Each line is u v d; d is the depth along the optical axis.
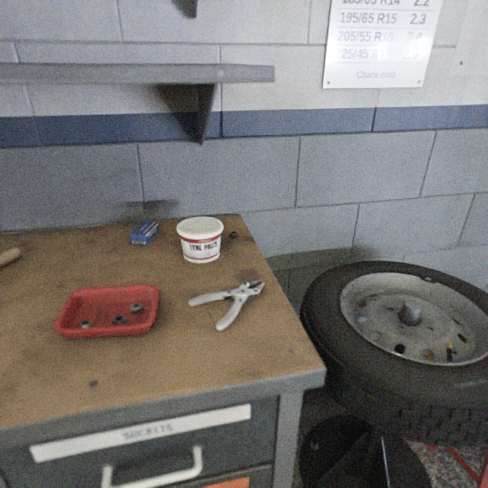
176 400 0.476
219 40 0.814
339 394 0.753
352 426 1.244
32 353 0.537
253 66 0.535
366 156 1.040
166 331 0.583
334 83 0.913
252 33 0.823
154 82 0.513
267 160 0.978
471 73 0.991
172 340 0.564
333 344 0.766
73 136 0.840
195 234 0.742
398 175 1.096
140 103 0.839
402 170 1.091
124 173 0.908
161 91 0.838
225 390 0.489
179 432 0.548
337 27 0.852
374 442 1.077
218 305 0.646
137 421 0.479
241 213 1.038
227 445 0.592
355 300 0.961
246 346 0.553
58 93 0.793
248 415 0.564
